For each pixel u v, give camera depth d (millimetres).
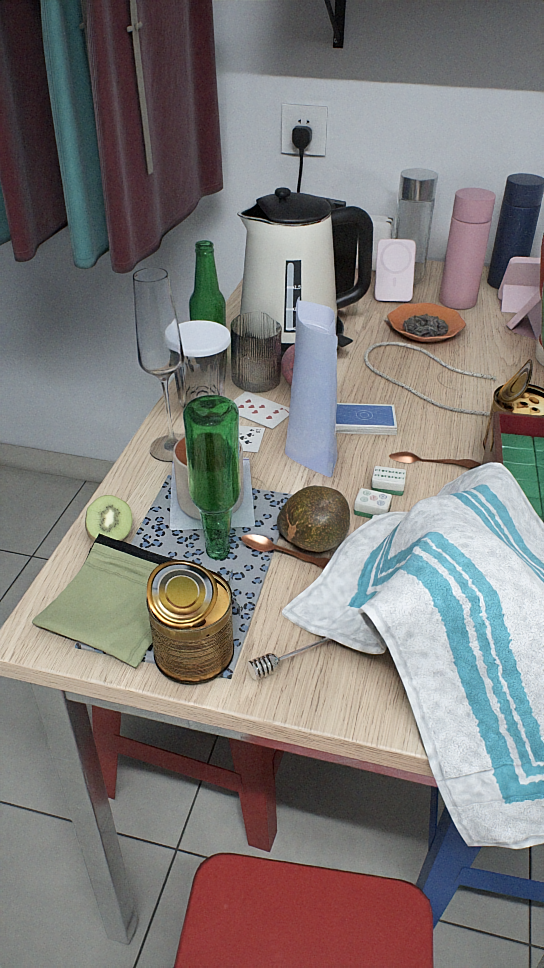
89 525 869
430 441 1058
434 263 1522
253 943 832
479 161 1417
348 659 770
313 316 951
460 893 1310
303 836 1386
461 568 649
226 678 752
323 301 1187
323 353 896
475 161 1419
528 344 1270
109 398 1981
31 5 1118
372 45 1348
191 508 902
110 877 1089
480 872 1148
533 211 1336
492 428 925
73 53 1073
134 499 960
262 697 735
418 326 1279
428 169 1370
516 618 634
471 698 664
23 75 1143
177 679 740
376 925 846
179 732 1549
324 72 1393
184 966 813
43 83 1184
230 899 866
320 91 1414
